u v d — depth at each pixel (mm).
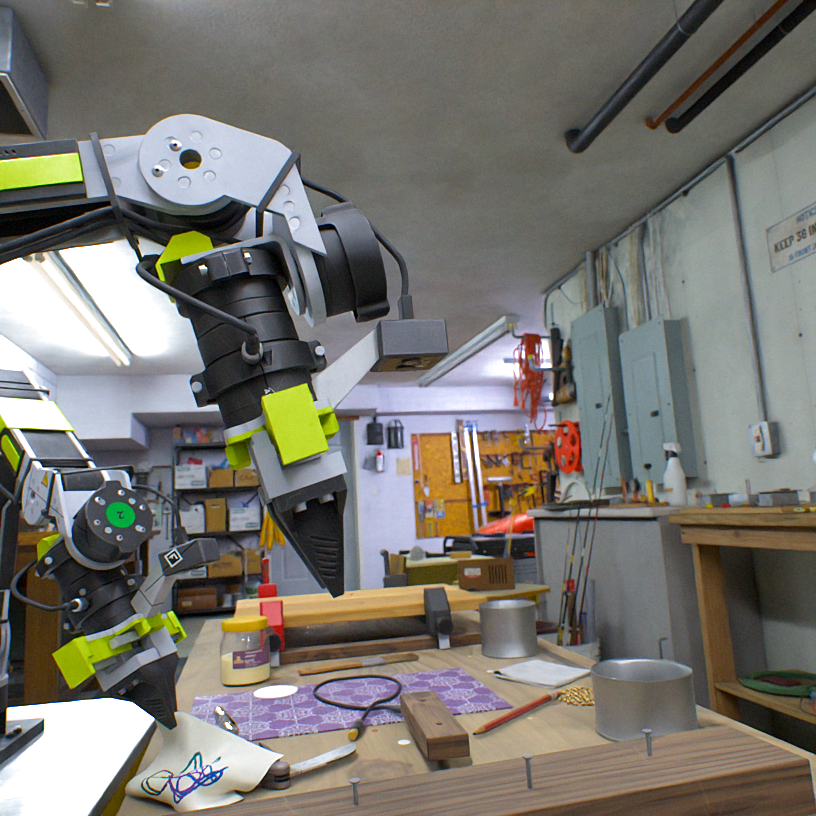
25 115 1945
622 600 2889
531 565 4468
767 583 2612
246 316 376
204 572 6782
